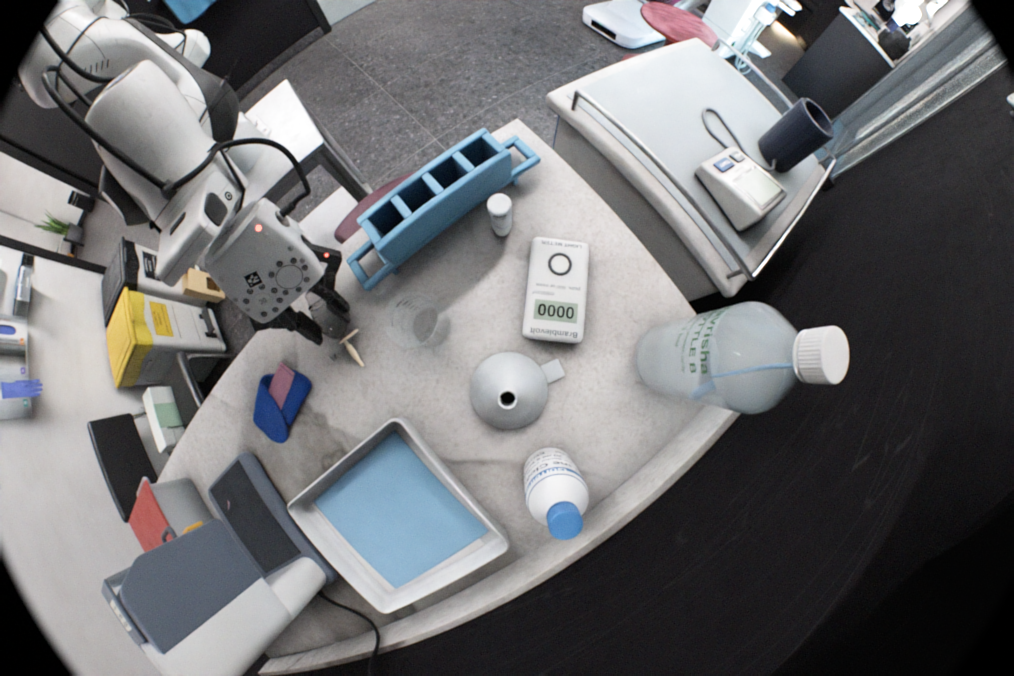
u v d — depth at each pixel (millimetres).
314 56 1444
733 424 298
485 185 338
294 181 580
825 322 274
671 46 446
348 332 369
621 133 417
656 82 430
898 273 182
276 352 366
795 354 145
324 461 354
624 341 369
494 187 356
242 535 316
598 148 435
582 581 250
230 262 209
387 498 345
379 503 344
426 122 1364
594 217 383
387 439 351
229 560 201
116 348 627
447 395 363
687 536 214
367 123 1369
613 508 318
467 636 250
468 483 354
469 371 366
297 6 1087
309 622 323
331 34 1469
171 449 665
